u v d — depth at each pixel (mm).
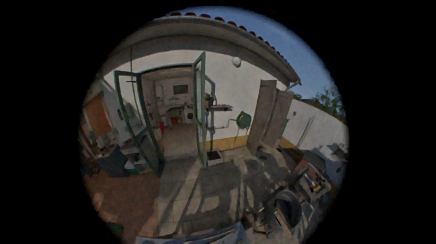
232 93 1381
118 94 390
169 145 2392
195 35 506
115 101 609
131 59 369
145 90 1908
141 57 446
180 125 3802
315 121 1008
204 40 607
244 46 731
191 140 2684
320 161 793
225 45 727
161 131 2923
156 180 1331
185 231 657
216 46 723
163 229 595
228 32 434
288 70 890
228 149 2342
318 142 987
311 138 1222
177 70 1811
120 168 975
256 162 1907
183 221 793
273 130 2244
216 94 1312
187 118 3725
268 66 1095
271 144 2439
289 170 1553
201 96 857
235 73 1130
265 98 1378
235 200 1140
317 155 1008
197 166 1785
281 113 1814
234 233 306
